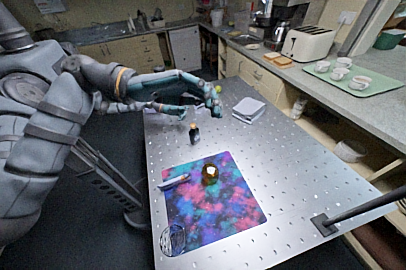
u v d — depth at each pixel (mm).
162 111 831
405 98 781
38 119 206
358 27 1044
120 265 1131
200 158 760
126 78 231
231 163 718
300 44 1123
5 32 358
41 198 225
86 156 700
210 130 892
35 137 203
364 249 963
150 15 2988
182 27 2871
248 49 1522
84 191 1596
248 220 545
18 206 200
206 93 227
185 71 3388
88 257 1188
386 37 1147
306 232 505
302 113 1349
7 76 335
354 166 963
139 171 1696
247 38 1761
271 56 1252
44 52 399
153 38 2804
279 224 529
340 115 841
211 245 508
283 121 879
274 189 614
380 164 953
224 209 580
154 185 684
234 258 478
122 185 975
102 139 2139
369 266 912
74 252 1221
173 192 649
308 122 1271
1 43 369
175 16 3109
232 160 729
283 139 787
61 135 218
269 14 1495
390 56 1106
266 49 1469
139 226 1108
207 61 3732
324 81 971
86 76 226
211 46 2821
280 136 803
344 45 1149
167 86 234
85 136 2225
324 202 562
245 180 652
